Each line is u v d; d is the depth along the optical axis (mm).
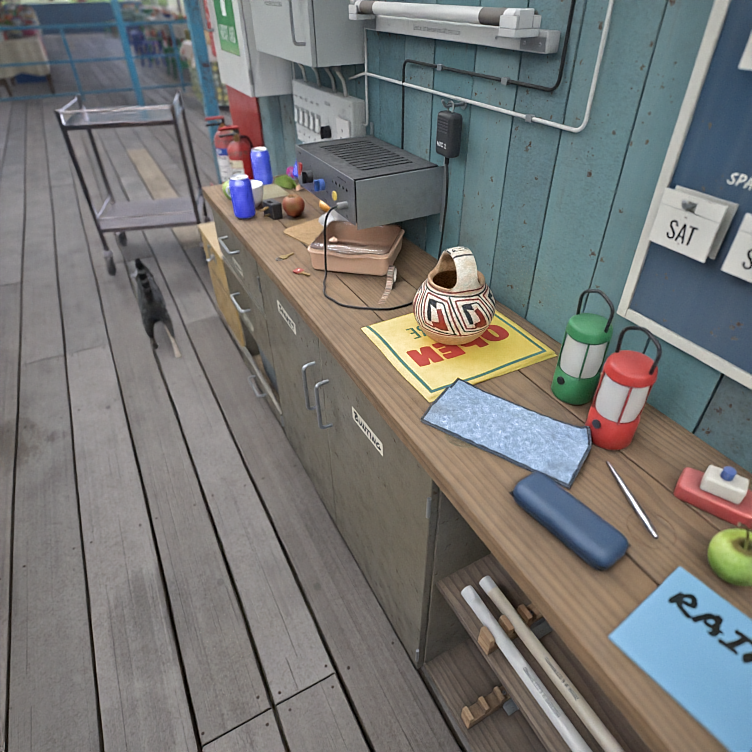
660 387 880
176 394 2300
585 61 822
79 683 1355
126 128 6474
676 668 556
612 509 727
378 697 1323
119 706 1312
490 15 869
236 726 1278
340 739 1251
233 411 2205
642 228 820
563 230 967
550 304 1056
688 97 680
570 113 876
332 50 1355
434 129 1224
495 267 1177
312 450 1614
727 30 623
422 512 938
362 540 1393
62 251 3532
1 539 1708
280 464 1962
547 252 1020
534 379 963
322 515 1774
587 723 820
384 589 1342
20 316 2859
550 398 919
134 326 2758
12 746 1244
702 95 669
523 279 1106
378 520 1202
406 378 966
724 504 700
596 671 573
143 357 2531
